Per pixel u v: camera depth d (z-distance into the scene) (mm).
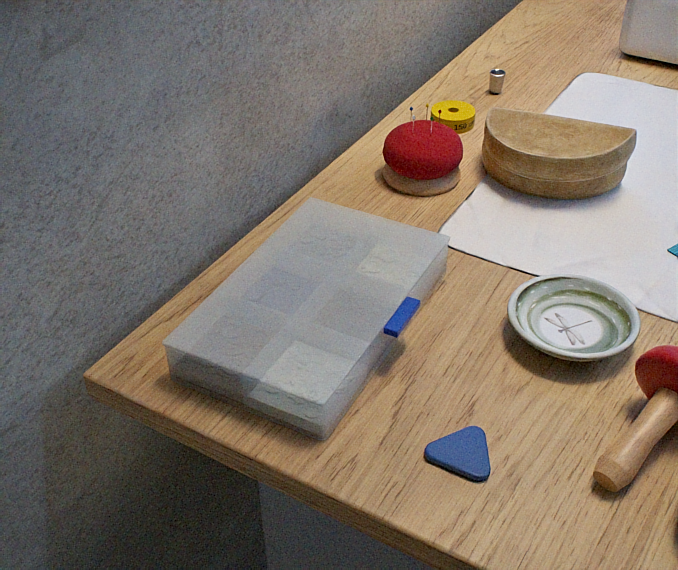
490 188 833
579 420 604
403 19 1015
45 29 576
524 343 665
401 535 541
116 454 799
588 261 741
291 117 873
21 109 580
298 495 579
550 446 586
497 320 687
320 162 954
